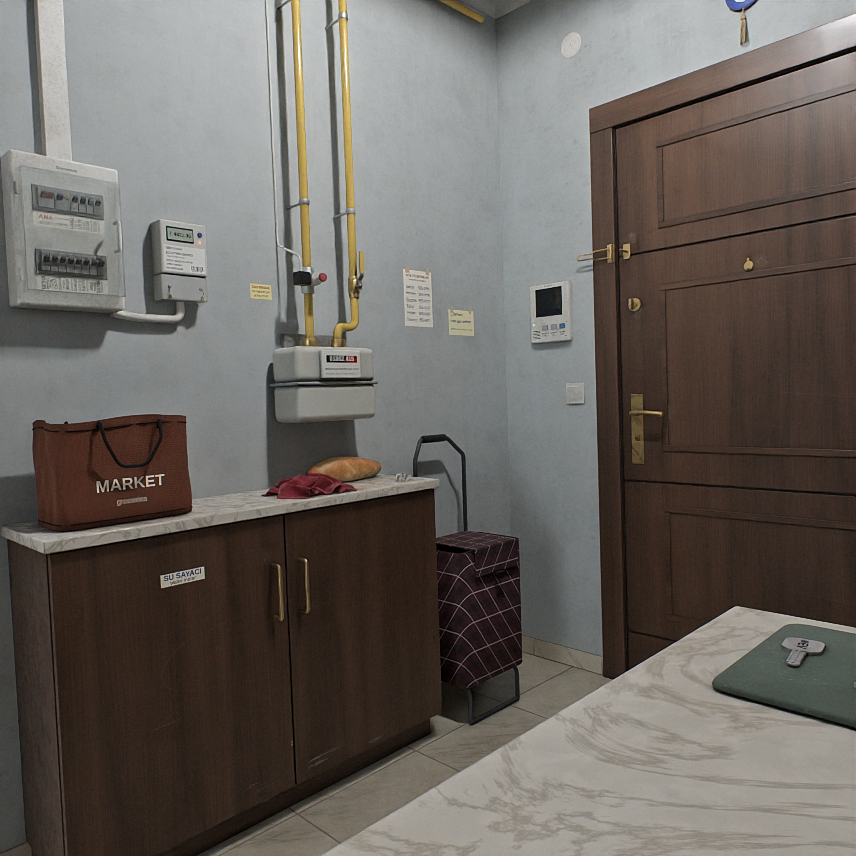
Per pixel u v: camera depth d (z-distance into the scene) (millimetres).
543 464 2934
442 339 2762
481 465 2933
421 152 2675
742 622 545
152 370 1943
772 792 317
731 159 2330
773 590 2313
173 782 1670
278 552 1873
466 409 2865
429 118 2704
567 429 2841
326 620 1986
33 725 1622
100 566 1548
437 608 2306
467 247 2863
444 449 2774
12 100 1696
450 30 2785
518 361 2995
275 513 1851
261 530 1836
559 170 2799
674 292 2494
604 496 2720
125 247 1888
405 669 2205
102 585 1552
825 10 2112
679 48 2431
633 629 2683
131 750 1599
